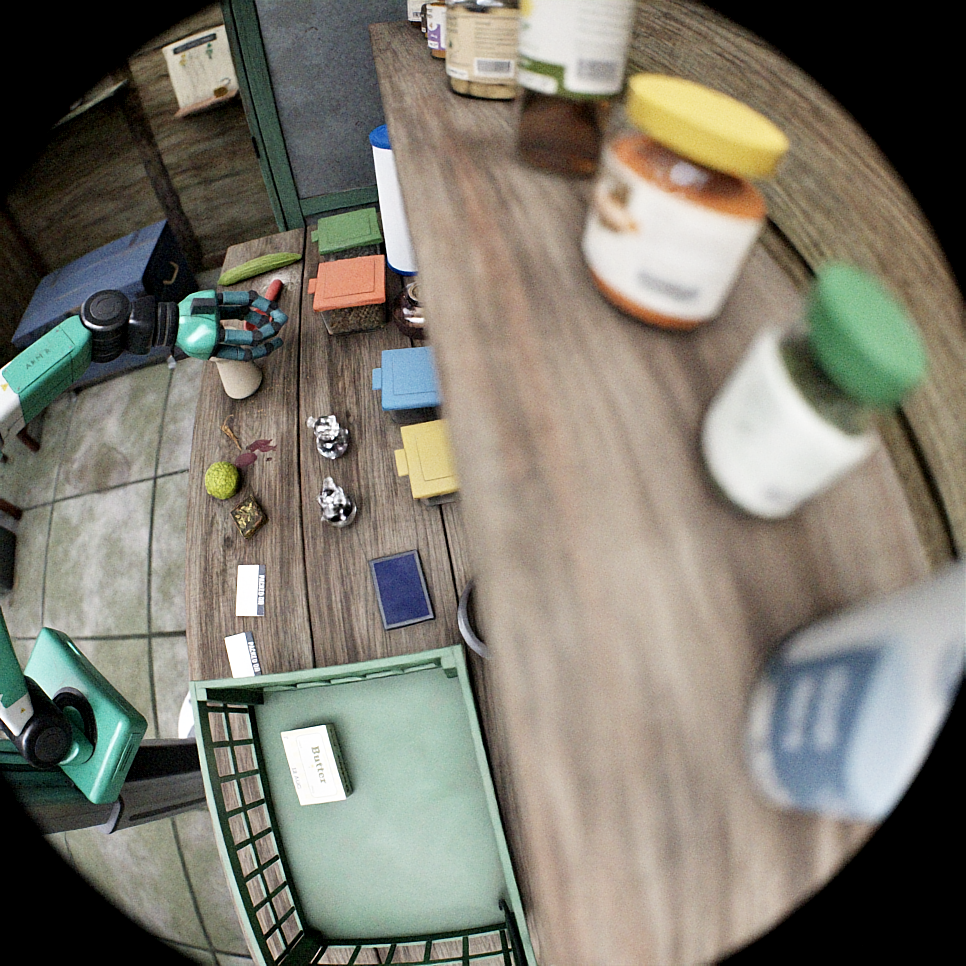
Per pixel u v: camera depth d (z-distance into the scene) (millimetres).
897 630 72
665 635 140
